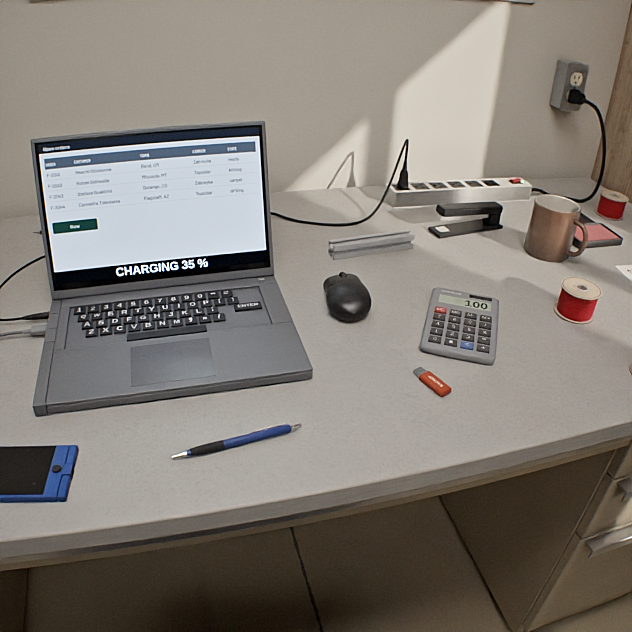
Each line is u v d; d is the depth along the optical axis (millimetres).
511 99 1243
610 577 1050
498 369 736
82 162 758
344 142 1201
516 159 1334
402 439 629
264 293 833
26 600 1166
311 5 1028
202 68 1041
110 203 783
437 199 1166
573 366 745
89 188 770
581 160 1384
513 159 1331
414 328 806
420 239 1039
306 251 982
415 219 1110
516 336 799
